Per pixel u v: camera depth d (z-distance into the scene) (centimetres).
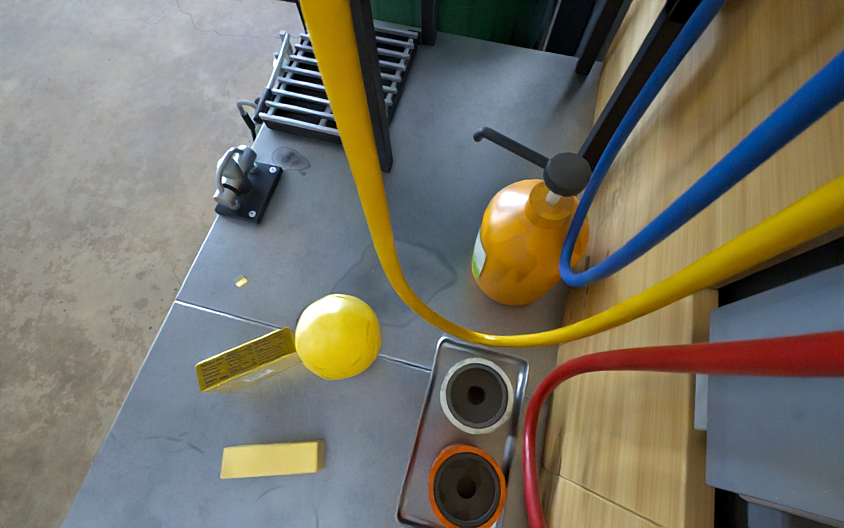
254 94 175.1
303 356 43.1
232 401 49.4
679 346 14.6
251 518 45.0
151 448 47.6
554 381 29.3
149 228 152.9
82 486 46.3
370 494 45.6
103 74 180.1
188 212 155.1
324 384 49.9
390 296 53.8
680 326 25.3
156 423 48.6
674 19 29.5
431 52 68.9
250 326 52.6
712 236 24.3
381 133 51.7
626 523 25.7
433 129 63.3
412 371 50.3
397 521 42.5
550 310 52.9
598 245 45.3
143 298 143.2
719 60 28.8
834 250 20.0
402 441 47.5
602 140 42.5
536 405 33.3
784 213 11.0
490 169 60.6
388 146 56.0
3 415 130.0
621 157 45.0
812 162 18.2
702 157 27.7
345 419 48.5
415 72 67.4
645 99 26.8
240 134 167.7
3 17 193.5
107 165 163.1
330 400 49.3
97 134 168.6
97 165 163.2
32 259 149.0
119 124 170.3
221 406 49.2
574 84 66.1
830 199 9.7
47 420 129.3
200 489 46.0
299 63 66.2
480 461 38.6
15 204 157.3
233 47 184.9
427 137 62.7
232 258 56.0
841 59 10.5
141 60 182.8
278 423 48.4
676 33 30.4
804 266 21.6
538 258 39.3
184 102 174.0
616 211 42.2
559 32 124.3
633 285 33.6
